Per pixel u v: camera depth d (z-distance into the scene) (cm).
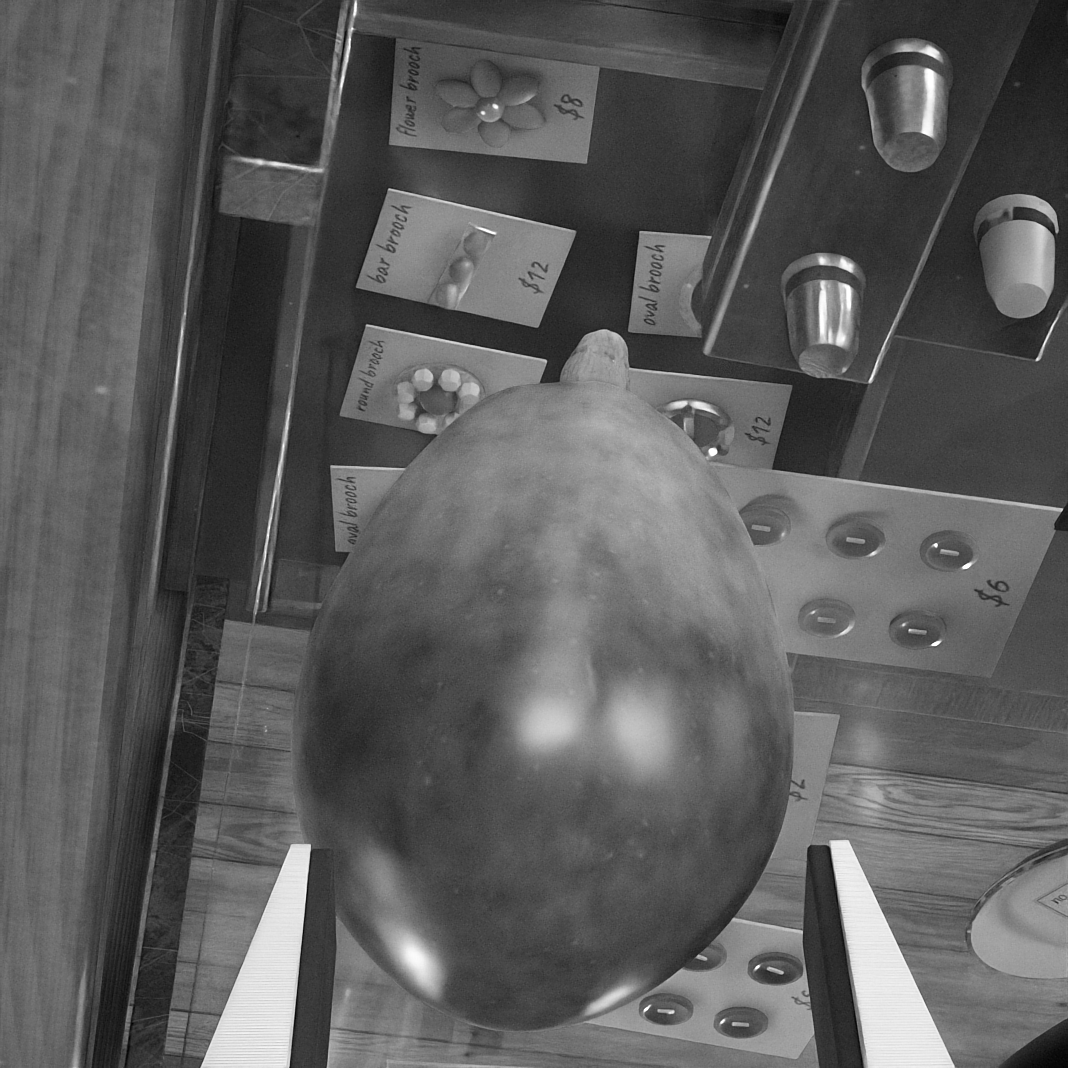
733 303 67.3
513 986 30.4
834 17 61.1
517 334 110.8
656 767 29.8
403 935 30.3
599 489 31.1
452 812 29.6
